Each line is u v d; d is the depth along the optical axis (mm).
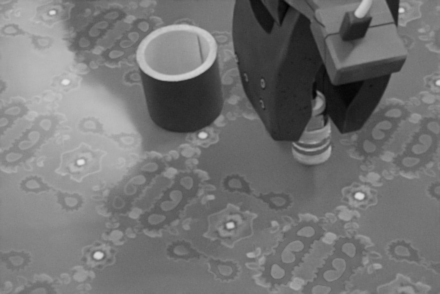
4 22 862
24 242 706
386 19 534
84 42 836
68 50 832
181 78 725
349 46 525
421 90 768
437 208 694
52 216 719
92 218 715
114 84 801
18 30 853
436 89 767
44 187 737
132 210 716
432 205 696
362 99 673
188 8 853
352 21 511
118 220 712
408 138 738
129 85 799
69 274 685
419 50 796
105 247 697
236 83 790
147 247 694
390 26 533
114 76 807
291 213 702
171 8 855
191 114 748
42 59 827
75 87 803
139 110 780
